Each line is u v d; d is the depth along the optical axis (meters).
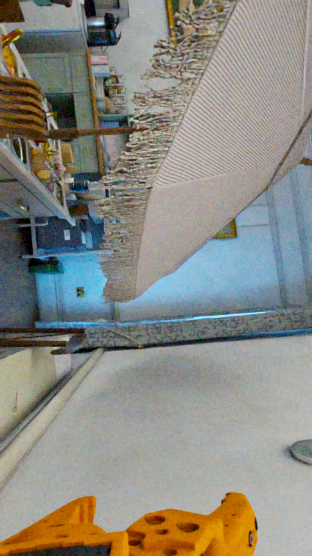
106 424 0.994
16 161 1.162
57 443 0.885
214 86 0.668
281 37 0.742
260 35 0.687
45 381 1.350
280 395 1.142
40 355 1.326
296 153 1.187
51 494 0.652
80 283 4.066
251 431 0.870
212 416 0.996
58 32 3.727
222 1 0.586
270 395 1.150
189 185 0.805
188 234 1.093
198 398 1.176
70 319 4.033
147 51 4.293
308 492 0.600
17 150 1.275
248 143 0.907
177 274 4.120
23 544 0.072
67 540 0.072
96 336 2.491
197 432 0.889
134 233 0.845
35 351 1.274
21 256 3.556
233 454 0.756
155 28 4.317
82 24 3.718
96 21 3.948
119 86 4.079
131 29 4.304
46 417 1.042
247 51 0.686
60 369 1.586
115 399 1.235
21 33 1.116
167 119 0.649
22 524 0.572
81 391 1.379
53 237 3.595
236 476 0.666
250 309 3.792
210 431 0.889
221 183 0.936
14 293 3.306
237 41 0.645
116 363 1.927
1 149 1.037
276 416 0.959
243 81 0.733
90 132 1.304
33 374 1.224
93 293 4.064
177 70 0.618
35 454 0.830
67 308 4.041
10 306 3.171
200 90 0.647
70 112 4.066
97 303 4.059
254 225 4.187
